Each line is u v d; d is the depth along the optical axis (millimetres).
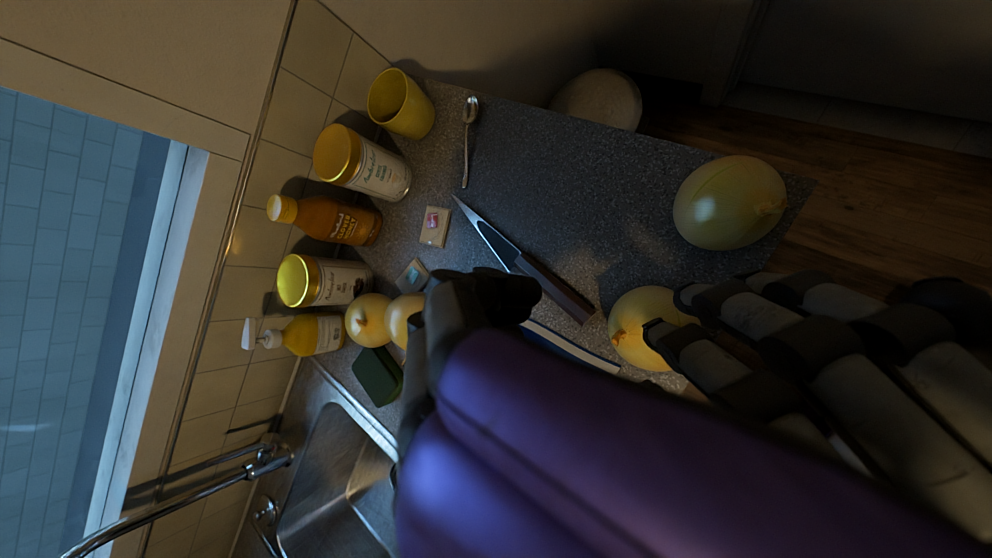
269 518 718
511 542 75
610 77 865
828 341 152
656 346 216
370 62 525
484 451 81
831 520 51
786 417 147
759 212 266
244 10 388
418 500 95
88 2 303
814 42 826
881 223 917
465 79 712
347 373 623
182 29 356
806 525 51
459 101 513
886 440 133
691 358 186
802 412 149
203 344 521
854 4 703
